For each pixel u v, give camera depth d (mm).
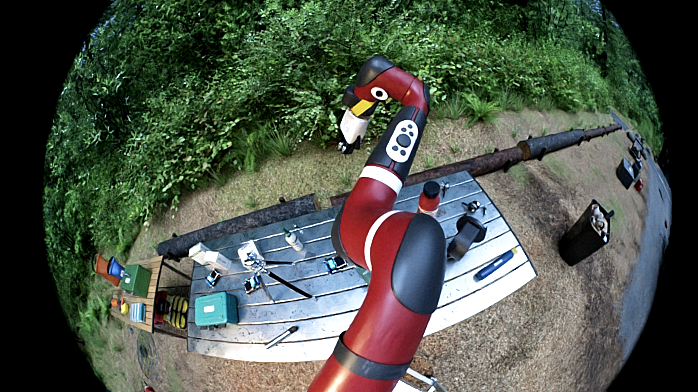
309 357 471
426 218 228
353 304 576
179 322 861
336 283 631
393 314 174
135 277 596
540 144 1637
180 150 1819
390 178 362
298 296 615
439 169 1659
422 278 187
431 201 592
